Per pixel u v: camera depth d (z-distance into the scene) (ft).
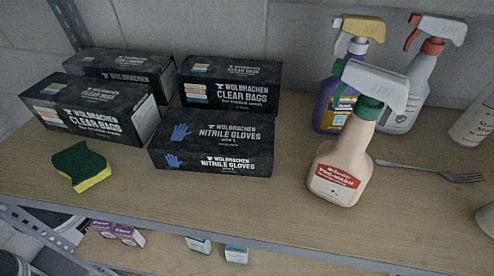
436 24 1.348
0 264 3.047
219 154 1.457
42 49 2.494
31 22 2.288
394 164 1.681
